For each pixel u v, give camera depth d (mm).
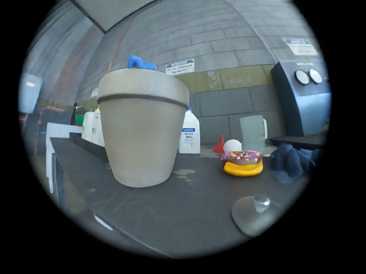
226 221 54
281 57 505
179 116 178
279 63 391
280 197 56
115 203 79
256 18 680
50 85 1278
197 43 854
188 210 80
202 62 767
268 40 580
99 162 204
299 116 285
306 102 273
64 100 1623
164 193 117
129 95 125
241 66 632
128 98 128
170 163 165
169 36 1048
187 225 57
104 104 137
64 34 1403
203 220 61
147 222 59
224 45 736
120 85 124
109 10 2020
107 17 2239
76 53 1820
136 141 128
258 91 539
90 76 1764
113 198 88
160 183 149
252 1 773
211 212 72
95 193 86
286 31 511
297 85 313
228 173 167
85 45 2102
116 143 126
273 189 75
